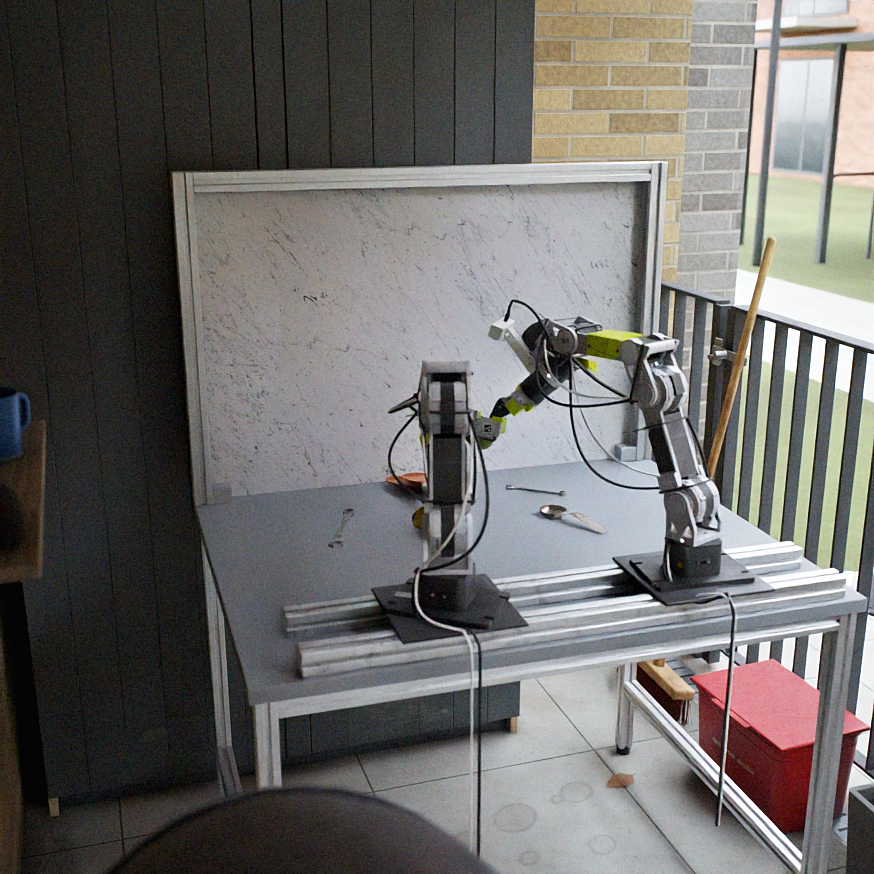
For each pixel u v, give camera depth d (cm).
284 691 168.8
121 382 243.7
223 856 78.1
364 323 245.0
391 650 173.6
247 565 211.3
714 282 388.5
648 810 271.4
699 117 369.4
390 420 253.2
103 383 242.6
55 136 226.0
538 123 326.9
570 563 211.8
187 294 228.4
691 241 381.3
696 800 275.2
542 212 249.8
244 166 238.9
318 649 170.7
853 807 236.2
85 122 227.0
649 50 331.1
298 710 171.5
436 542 177.7
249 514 236.9
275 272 236.2
